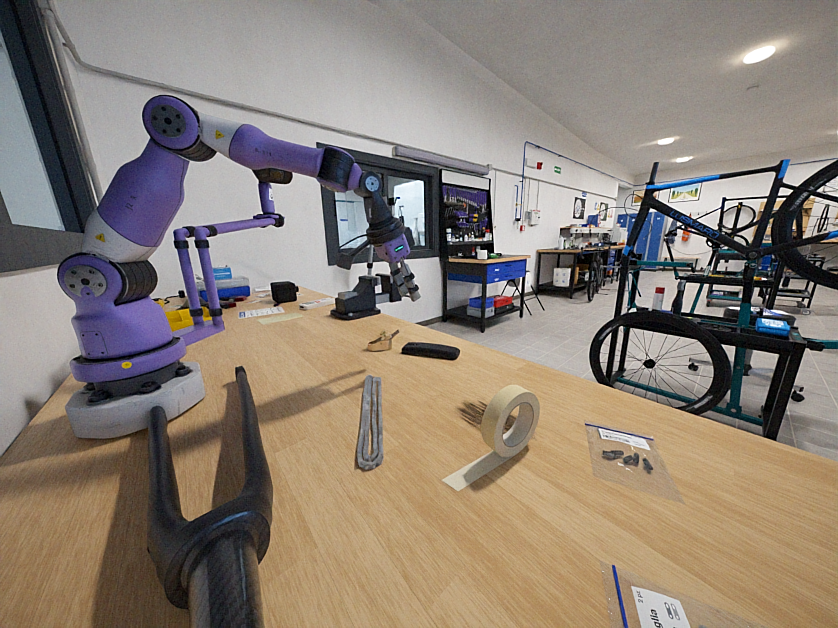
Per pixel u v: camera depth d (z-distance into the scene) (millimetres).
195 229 538
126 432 376
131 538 248
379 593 205
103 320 364
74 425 369
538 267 5420
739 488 282
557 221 5790
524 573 215
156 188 359
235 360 620
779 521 250
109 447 361
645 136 5429
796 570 214
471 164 3657
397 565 222
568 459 322
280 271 2425
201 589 167
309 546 237
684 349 2758
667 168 8089
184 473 317
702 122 4835
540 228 5362
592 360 1972
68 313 755
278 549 236
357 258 2880
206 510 272
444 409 422
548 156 5122
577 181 6113
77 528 259
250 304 1192
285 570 221
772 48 3088
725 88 3866
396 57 2823
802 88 3848
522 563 221
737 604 195
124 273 371
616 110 4484
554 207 5602
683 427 372
